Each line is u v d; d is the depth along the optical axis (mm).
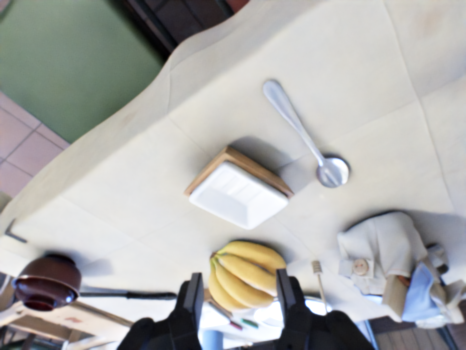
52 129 736
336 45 296
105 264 623
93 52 597
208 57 372
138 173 429
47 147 1377
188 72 381
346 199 461
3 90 661
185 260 604
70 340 1223
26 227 532
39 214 503
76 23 559
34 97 672
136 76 632
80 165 481
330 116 355
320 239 541
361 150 391
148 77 633
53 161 607
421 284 439
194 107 349
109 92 660
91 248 578
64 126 728
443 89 328
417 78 319
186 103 347
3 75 636
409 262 424
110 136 469
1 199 736
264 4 352
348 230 506
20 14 549
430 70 313
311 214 489
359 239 465
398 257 428
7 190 1599
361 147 387
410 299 463
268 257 533
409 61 306
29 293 531
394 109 346
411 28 284
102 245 569
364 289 447
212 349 857
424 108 345
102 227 527
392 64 309
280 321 793
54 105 686
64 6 538
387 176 424
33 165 1461
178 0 936
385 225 455
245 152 397
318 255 581
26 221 520
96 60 608
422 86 325
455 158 398
